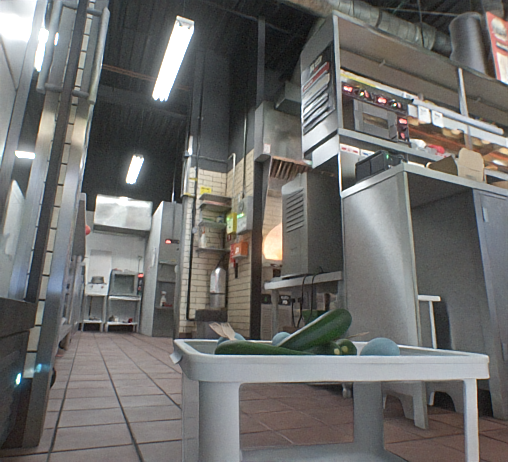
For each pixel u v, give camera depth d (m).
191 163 4.491
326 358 0.558
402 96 2.088
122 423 1.099
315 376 0.550
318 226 2.009
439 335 1.548
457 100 2.642
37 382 0.909
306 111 2.056
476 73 2.356
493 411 1.308
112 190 7.853
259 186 3.796
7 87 0.396
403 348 0.857
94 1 1.200
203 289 4.207
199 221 4.359
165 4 4.273
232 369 0.522
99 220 6.913
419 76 2.375
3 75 0.376
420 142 2.004
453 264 1.529
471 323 1.425
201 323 3.565
